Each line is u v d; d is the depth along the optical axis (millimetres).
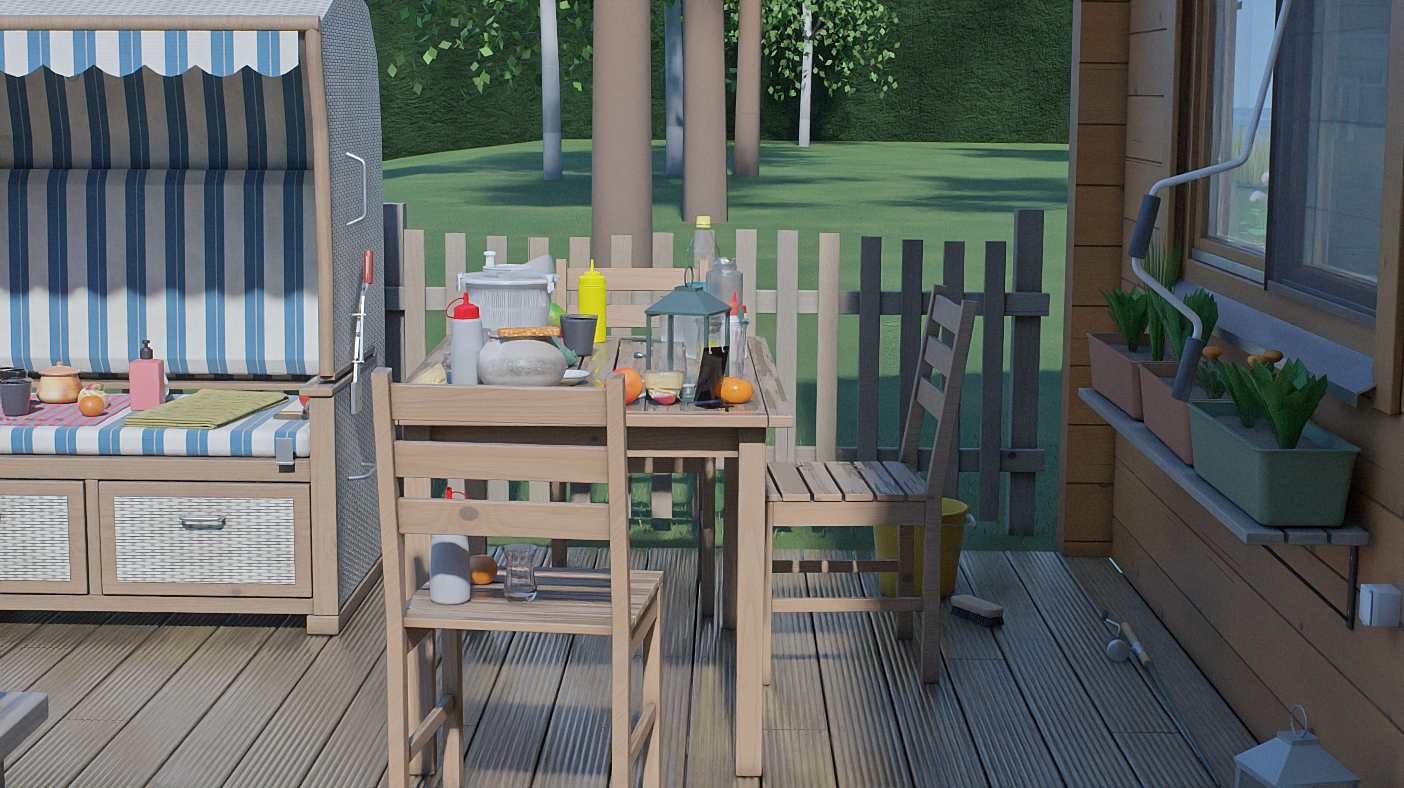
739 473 4045
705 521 5366
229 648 5047
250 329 5765
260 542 5139
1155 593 5475
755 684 4107
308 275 5749
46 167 5783
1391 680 3508
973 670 4912
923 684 4792
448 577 3661
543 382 4081
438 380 4107
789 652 5058
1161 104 5454
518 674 4847
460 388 3440
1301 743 3476
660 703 3953
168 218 5738
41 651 4999
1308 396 3639
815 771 4172
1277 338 4198
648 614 3797
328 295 5097
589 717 4525
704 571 5386
